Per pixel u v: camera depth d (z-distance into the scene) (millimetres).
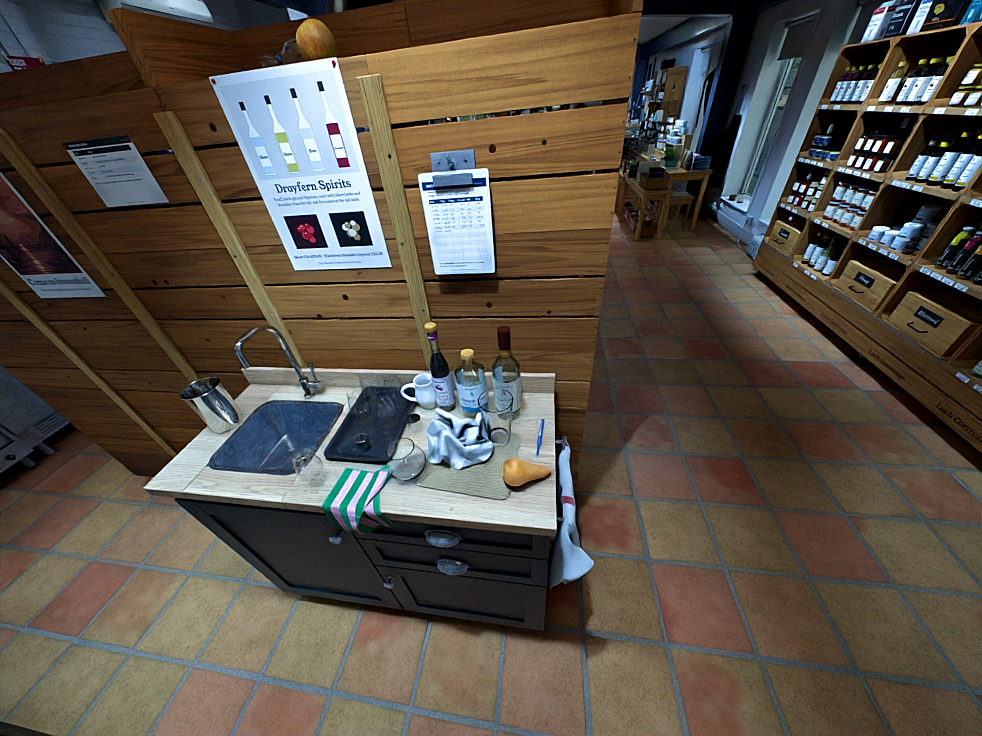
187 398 1024
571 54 620
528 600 1078
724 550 1502
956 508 1550
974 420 1678
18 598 1623
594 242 818
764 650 1230
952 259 1831
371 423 1041
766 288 3287
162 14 3293
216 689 1287
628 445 1992
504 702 1186
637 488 1772
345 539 992
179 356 1281
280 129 765
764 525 1569
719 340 2708
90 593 1610
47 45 2710
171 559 1705
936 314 1866
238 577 1605
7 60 2064
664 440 1996
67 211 972
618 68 622
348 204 846
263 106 742
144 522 1886
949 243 1877
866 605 1304
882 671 1160
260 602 1511
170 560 1701
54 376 1511
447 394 1005
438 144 739
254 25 4412
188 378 1354
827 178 2644
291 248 945
